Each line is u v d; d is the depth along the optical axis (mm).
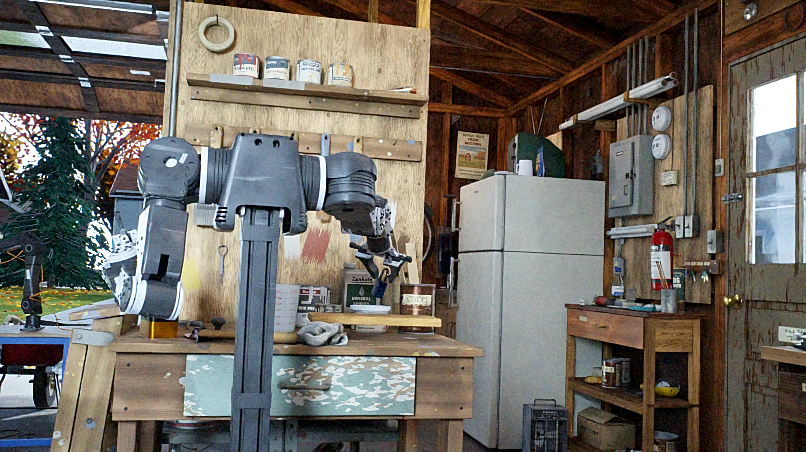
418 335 1990
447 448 1732
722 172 3400
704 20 3756
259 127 2200
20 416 4710
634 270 4087
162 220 1160
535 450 4002
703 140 3537
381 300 2254
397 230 2277
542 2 3897
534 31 4957
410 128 2304
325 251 2222
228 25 2160
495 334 4201
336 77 2183
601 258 4373
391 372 1650
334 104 2235
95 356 1656
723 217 3391
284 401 1594
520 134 4546
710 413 3547
